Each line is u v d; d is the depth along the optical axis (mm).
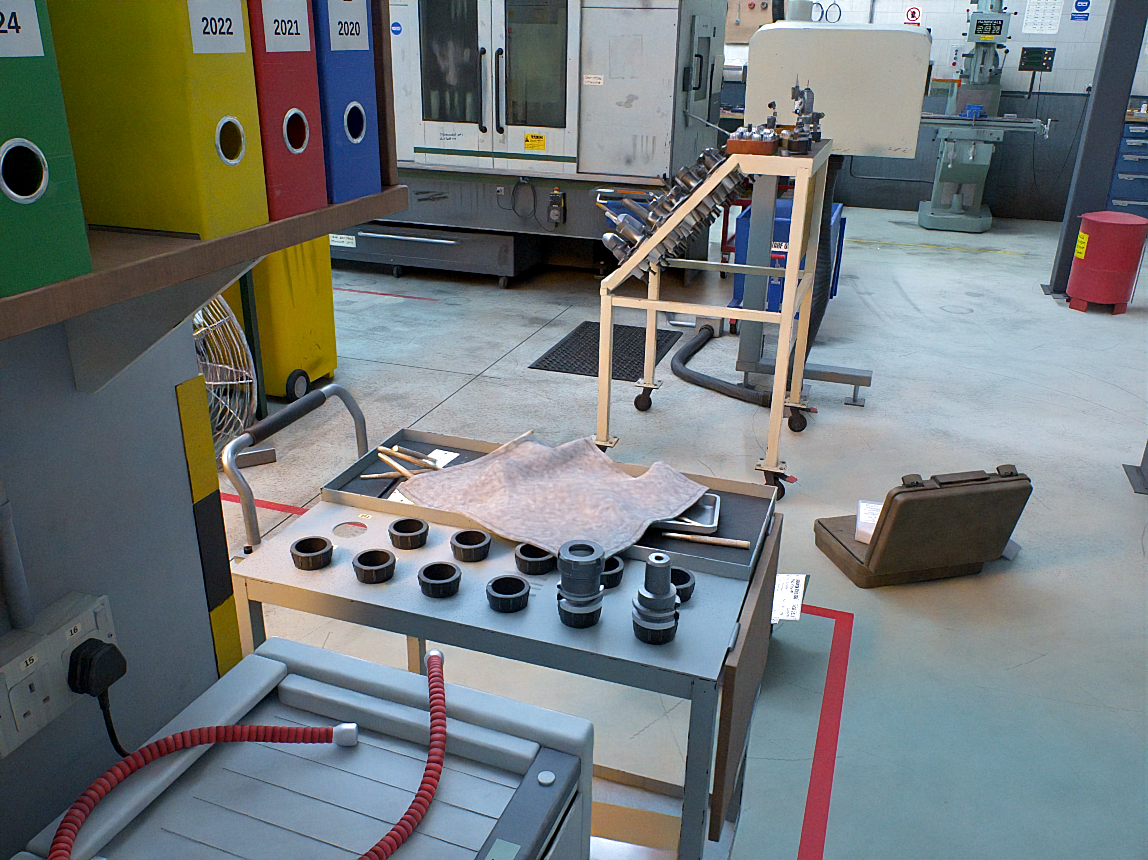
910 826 2076
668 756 2262
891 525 2758
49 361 908
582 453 1729
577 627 1280
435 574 1380
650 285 4091
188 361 1091
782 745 2305
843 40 3754
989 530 2882
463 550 1424
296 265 4185
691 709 1213
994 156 9069
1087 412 4421
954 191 8724
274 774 904
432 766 881
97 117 641
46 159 521
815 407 4410
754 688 1545
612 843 1660
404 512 1561
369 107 820
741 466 3791
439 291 6219
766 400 4368
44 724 909
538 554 1443
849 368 4465
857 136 3909
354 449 3868
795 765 2243
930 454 3938
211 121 638
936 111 9091
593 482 1609
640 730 2345
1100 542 3273
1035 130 8027
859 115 3868
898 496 2719
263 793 882
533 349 5128
